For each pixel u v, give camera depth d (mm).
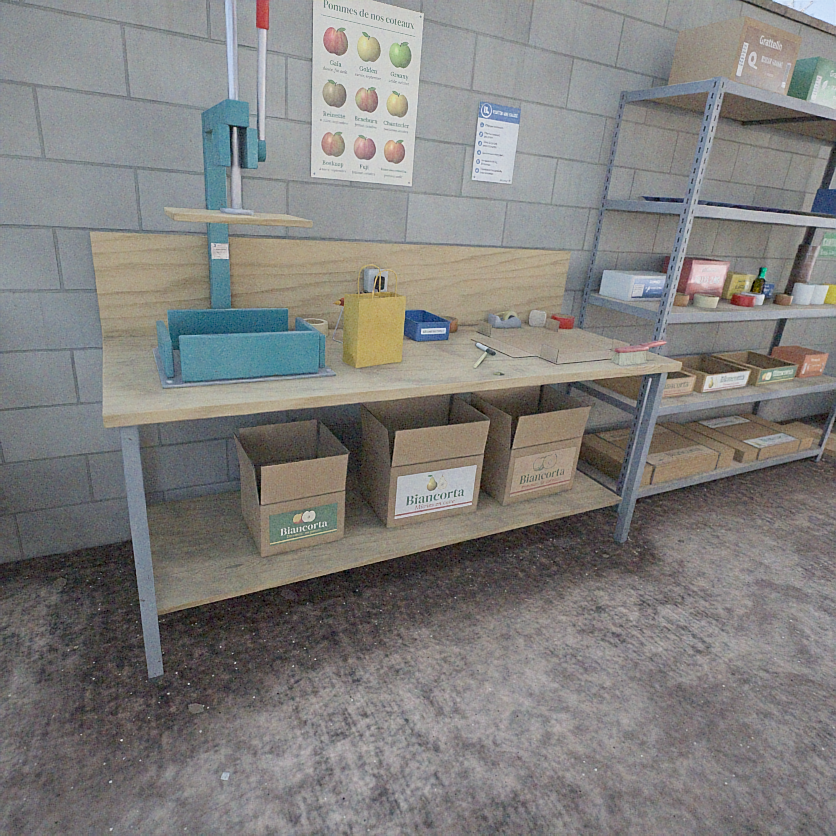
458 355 2027
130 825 1271
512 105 2358
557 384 3054
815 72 2461
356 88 2045
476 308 2535
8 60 1596
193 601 1678
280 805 1338
